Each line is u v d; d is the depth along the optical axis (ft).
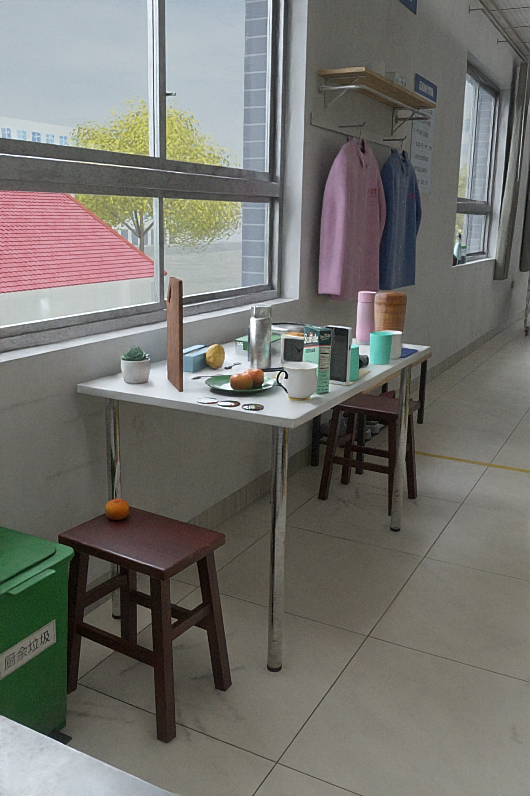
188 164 8.662
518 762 5.465
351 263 11.229
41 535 6.667
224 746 5.591
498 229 23.818
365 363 7.791
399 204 13.074
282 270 10.934
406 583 8.175
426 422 14.663
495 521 9.902
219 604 6.095
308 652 6.838
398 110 13.763
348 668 6.605
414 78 14.361
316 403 6.206
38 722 5.398
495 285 24.560
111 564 7.203
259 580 8.182
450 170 17.610
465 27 17.237
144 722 5.838
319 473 11.633
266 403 6.172
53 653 5.422
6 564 5.130
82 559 5.891
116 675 6.432
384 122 13.176
